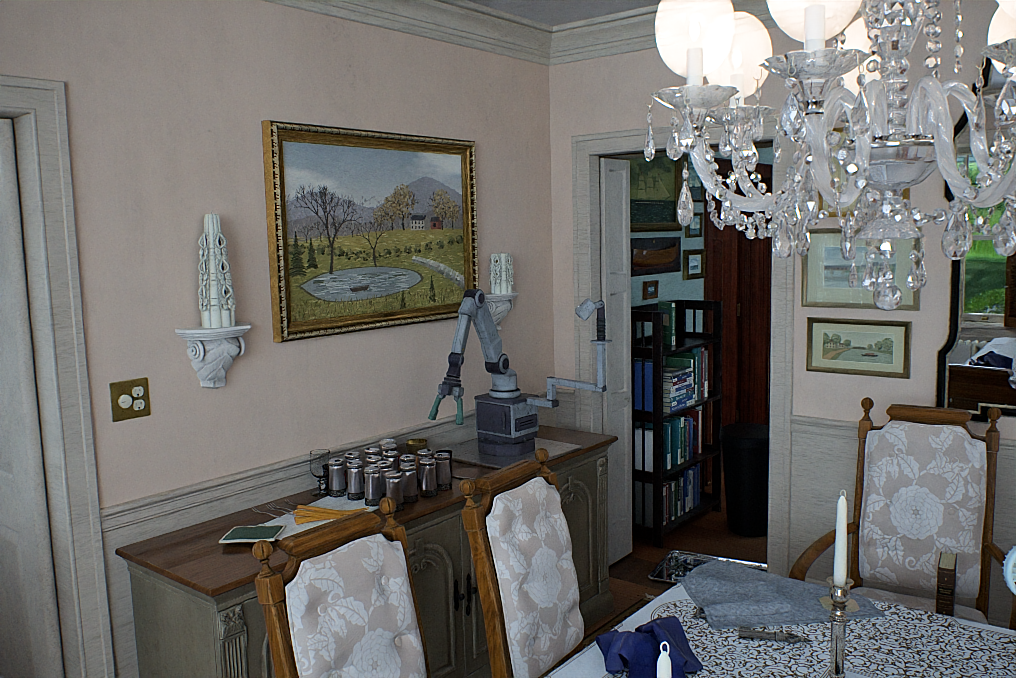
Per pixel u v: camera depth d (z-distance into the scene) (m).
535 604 2.149
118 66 2.369
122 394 2.430
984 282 2.894
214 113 2.612
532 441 3.334
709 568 2.194
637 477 4.454
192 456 2.621
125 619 2.478
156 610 2.375
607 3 3.427
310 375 2.960
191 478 2.622
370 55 3.088
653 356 4.315
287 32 2.802
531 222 3.896
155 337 2.504
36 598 2.406
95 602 2.391
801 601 1.983
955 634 1.815
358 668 1.774
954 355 2.983
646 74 3.627
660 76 3.587
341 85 2.992
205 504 2.665
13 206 2.251
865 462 2.733
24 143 2.228
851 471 3.268
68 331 2.292
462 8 3.360
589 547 3.548
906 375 3.080
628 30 3.610
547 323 4.038
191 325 2.594
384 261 3.181
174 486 2.579
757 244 6.114
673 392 4.470
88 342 2.350
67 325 2.289
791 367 3.354
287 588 1.704
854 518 2.749
